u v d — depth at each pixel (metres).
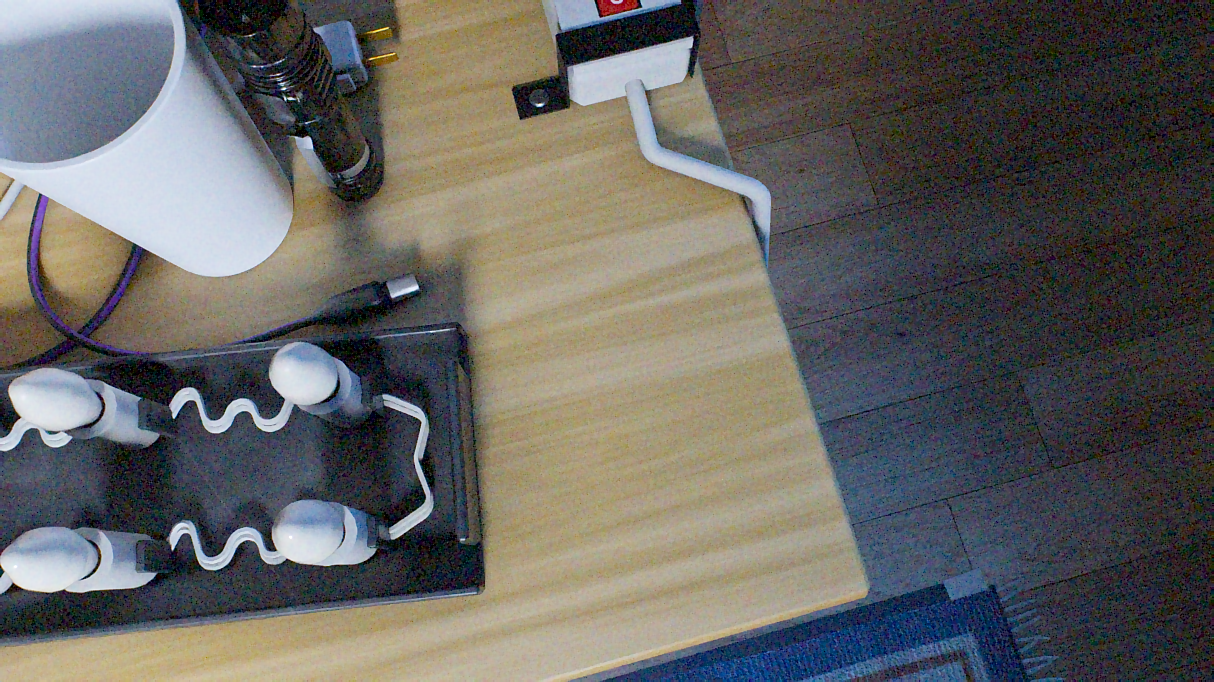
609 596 0.355
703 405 0.373
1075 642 1.053
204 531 0.357
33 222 0.389
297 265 0.389
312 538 0.283
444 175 0.398
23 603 0.351
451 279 0.387
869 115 1.216
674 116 0.404
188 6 0.408
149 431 0.354
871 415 1.119
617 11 0.378
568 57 0.372
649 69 0.385
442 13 0.417
